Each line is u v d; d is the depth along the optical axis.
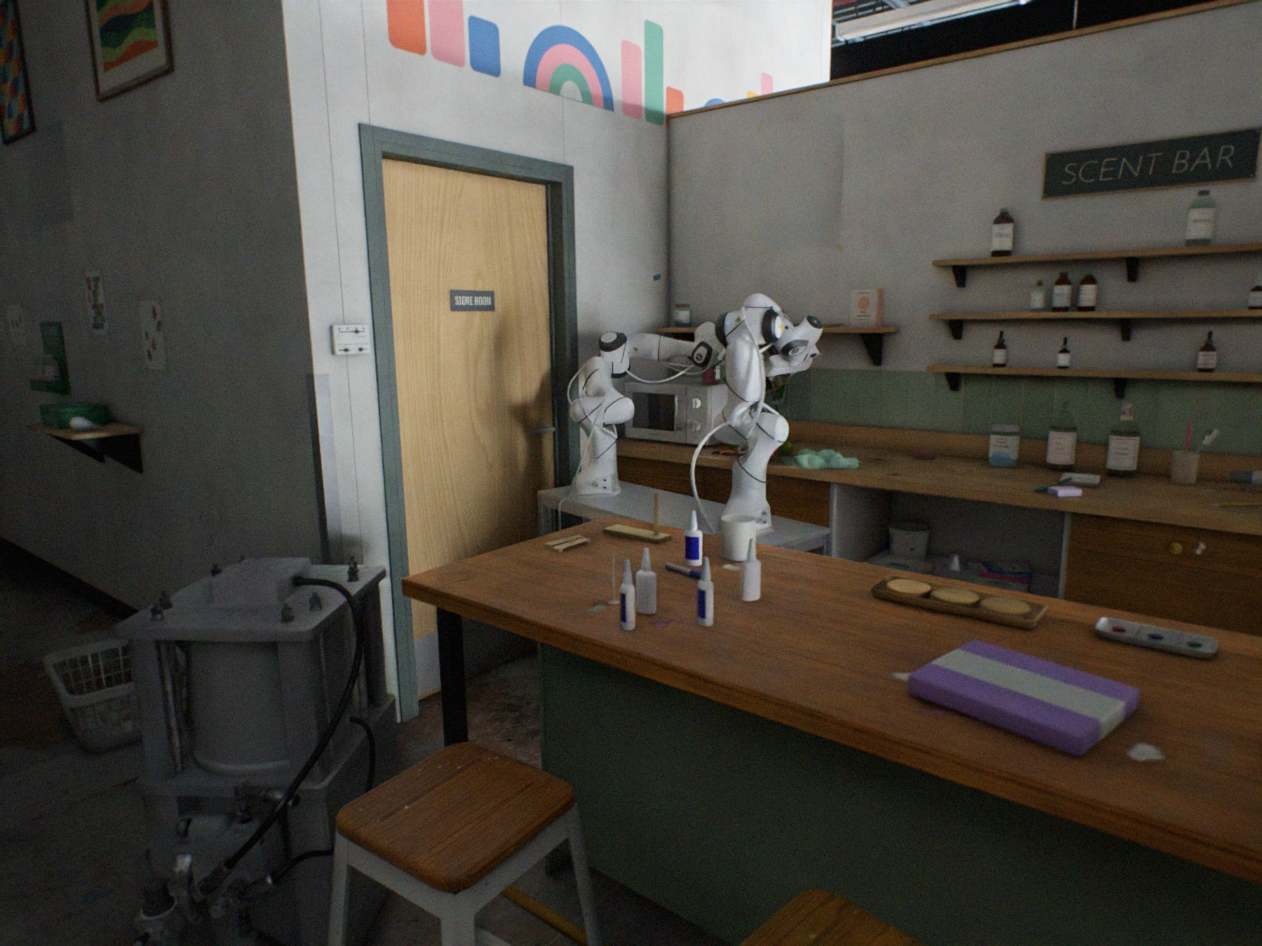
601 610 1.530
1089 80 2.760
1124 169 2.730
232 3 2.541
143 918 1.722
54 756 2.782
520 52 3.089
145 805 1.759
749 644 1.363
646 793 1.876
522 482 3.450
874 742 1.086
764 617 1.485
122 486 3.784
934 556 3.317
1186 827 0.868
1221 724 1.081
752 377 2.505
